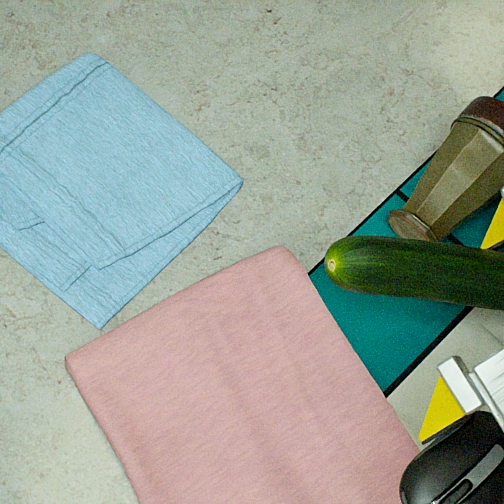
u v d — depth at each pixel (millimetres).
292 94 830
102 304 758
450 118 823
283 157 809
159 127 797
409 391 738
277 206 793
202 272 772
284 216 790
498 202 795
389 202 794
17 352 748
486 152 746
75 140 796
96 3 863
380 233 784
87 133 798
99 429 727
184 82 834
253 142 814
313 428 716
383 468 707
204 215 785
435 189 748
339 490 701
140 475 693
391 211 755
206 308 744
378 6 864
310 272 772
